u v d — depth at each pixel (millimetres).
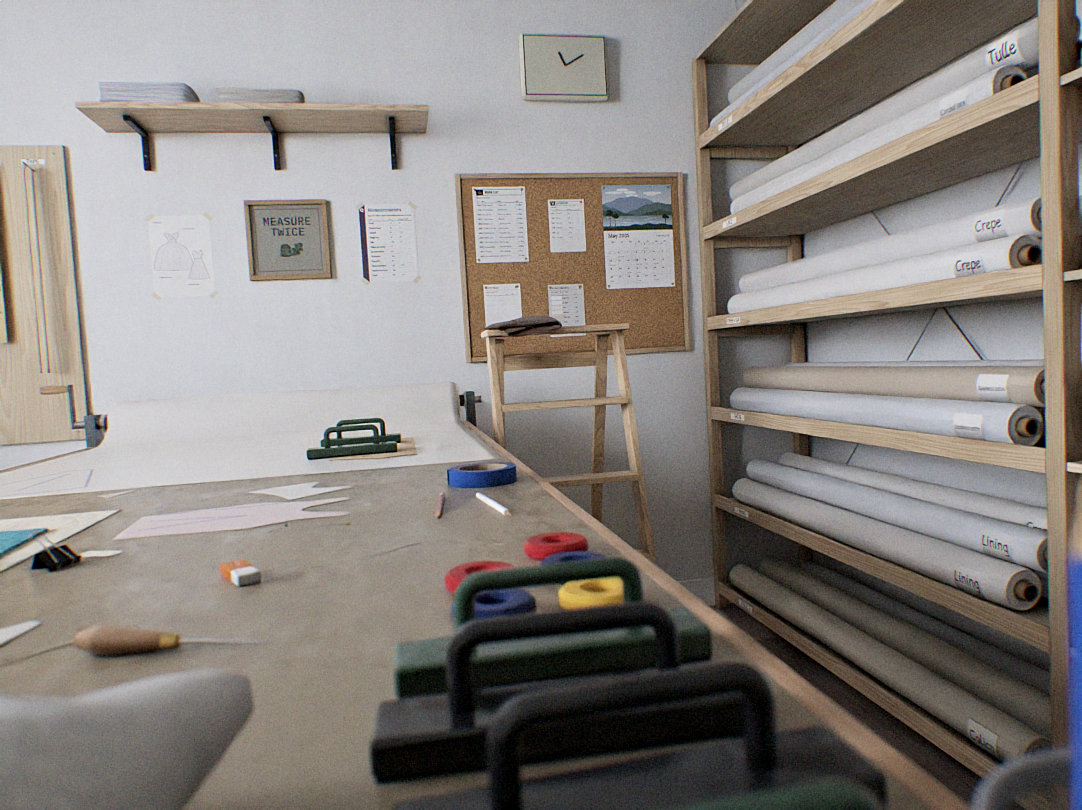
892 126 1966
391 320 2965
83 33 2710
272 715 442
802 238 3244
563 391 3113
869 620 2434
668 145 3153
